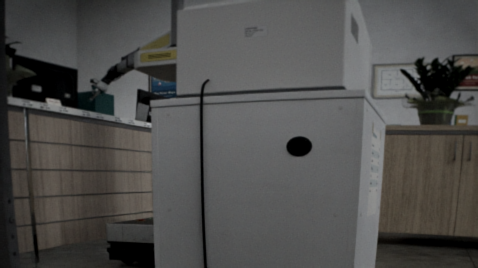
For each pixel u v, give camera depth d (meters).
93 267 2.158
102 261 2.320
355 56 1.154
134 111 6.821
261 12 1.068
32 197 2.043
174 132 1.190
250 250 1.205
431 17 5.181
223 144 1.155
